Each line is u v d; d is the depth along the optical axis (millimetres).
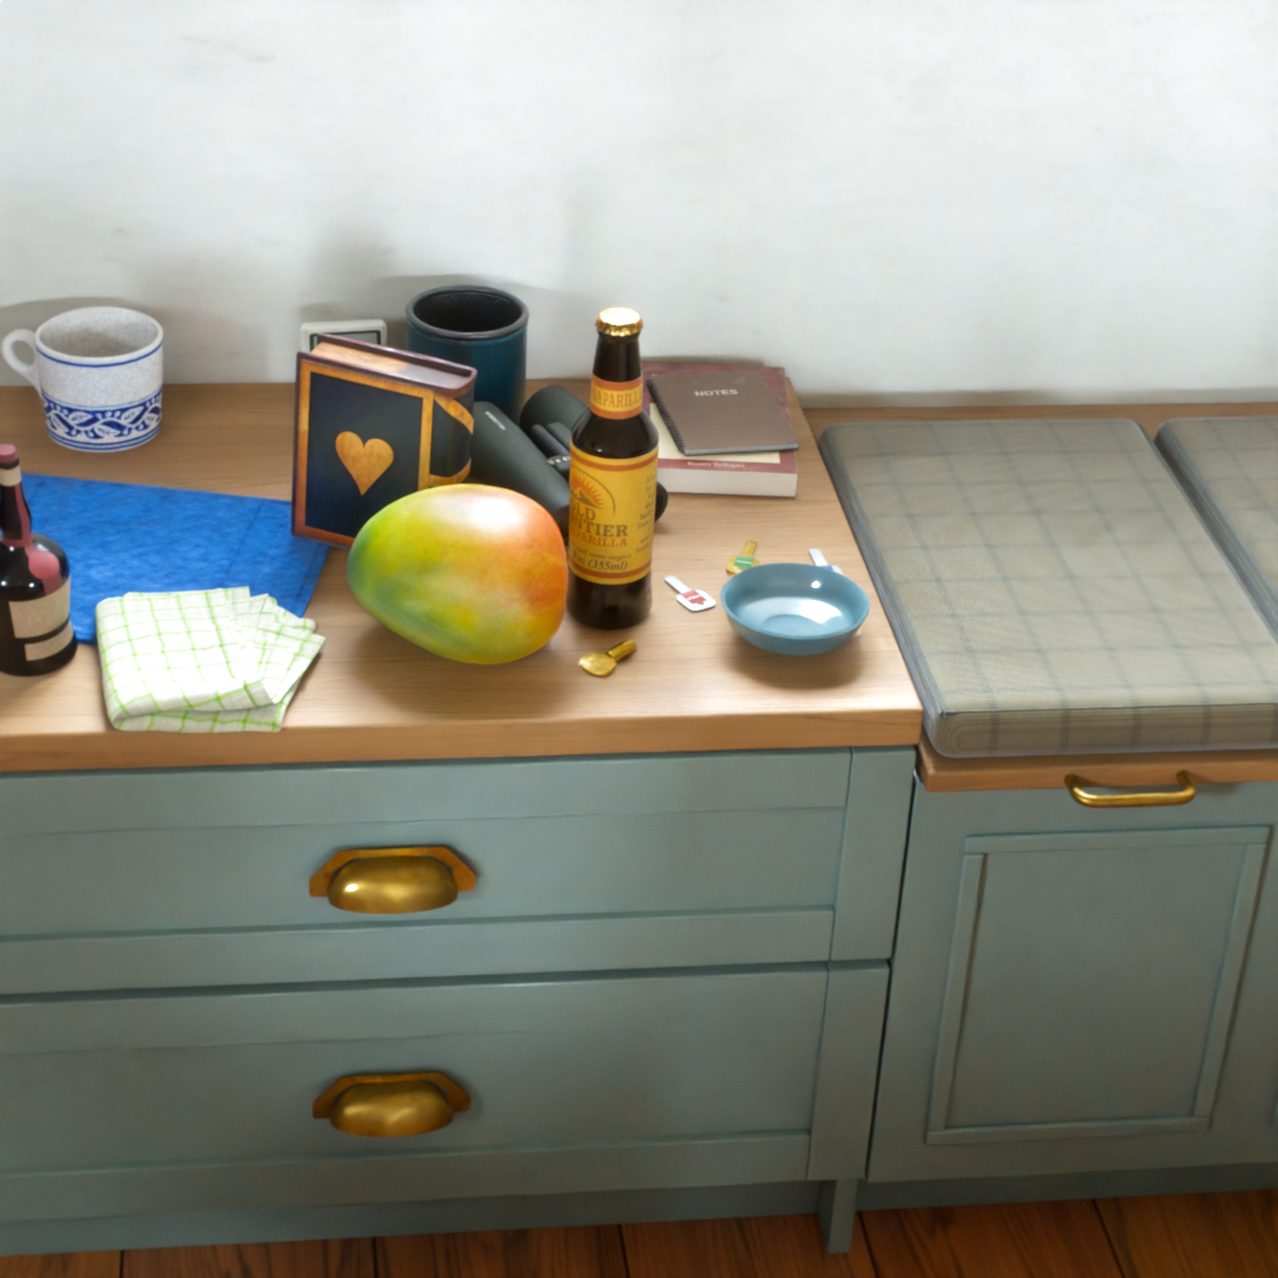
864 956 1923
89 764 1762
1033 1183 2150
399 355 1914
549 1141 1988
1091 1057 2002
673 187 2167
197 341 2185
